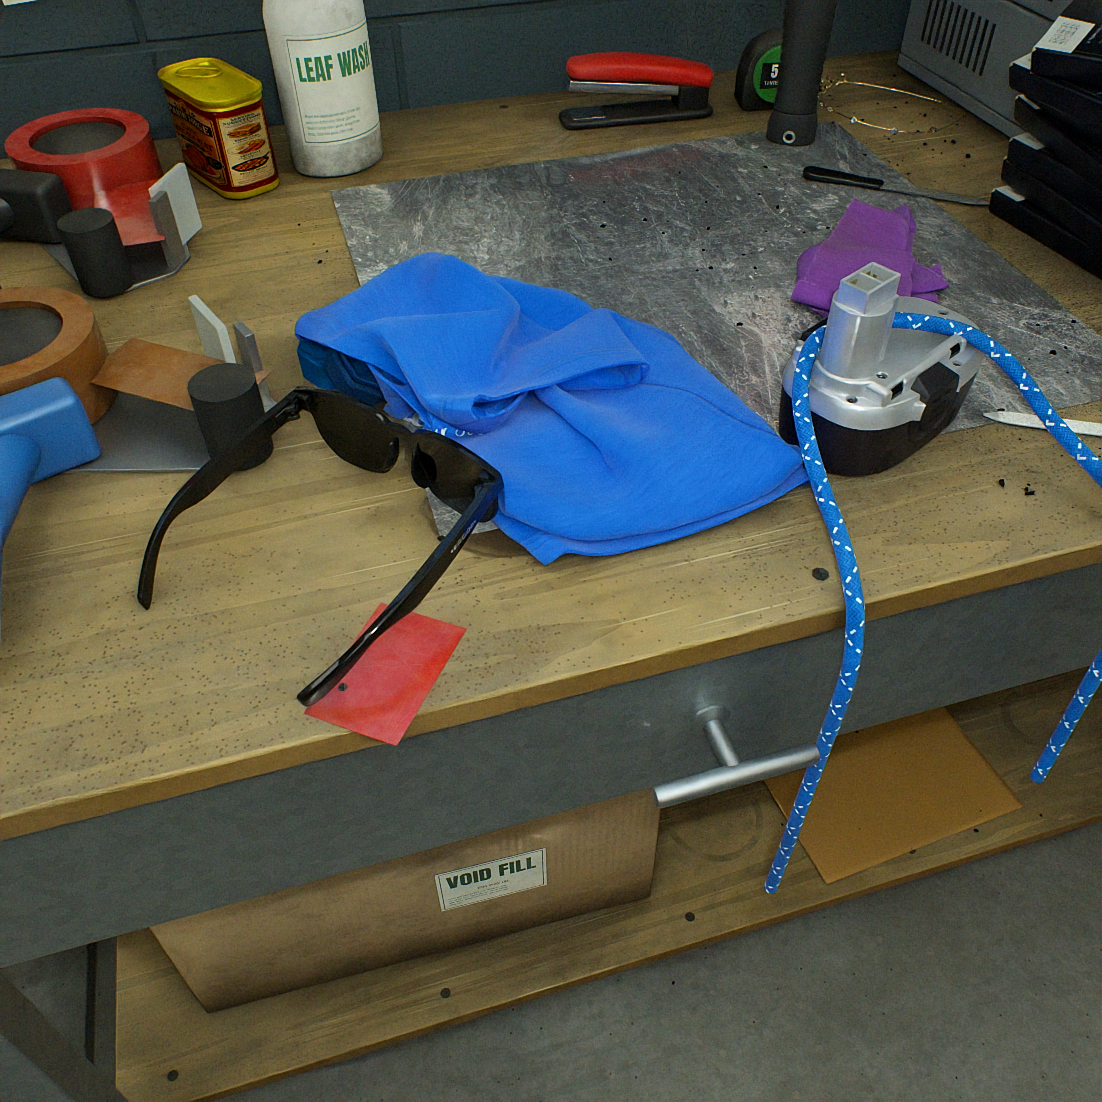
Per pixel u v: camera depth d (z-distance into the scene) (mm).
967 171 883
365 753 514
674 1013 1168
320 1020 933
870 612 531
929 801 1092
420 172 887
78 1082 710
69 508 578
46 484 592
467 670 493
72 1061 707
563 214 827
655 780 623
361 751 512
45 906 523
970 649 628
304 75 815
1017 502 577
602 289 743
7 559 549
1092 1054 1134
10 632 511
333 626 513
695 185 864
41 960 1215
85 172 785
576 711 545
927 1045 1141
